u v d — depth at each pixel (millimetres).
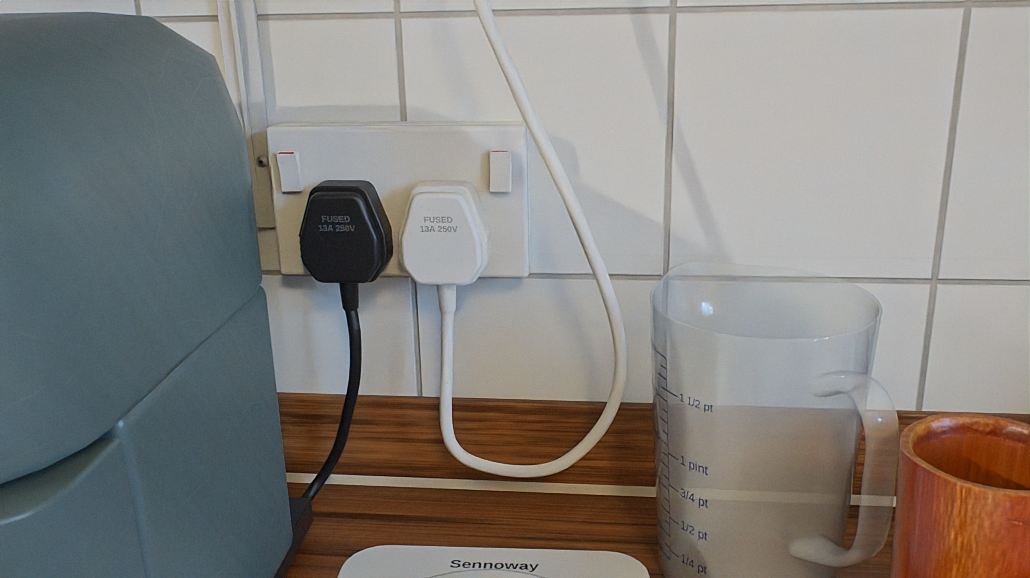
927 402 573
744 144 537
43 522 297
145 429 356
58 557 303
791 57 519
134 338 345
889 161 531
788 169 539
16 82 306
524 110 467
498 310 586
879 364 568
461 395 607
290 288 597
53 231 298
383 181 540
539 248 570
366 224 523
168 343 372
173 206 375
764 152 537
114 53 373
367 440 619
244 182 448
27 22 367
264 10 544
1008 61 507
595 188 555
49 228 297
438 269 526
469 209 516
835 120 527
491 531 572
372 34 542
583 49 531
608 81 535
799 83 523
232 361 438
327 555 552
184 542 390
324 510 598
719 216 552
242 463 451
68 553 307
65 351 307
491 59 538
